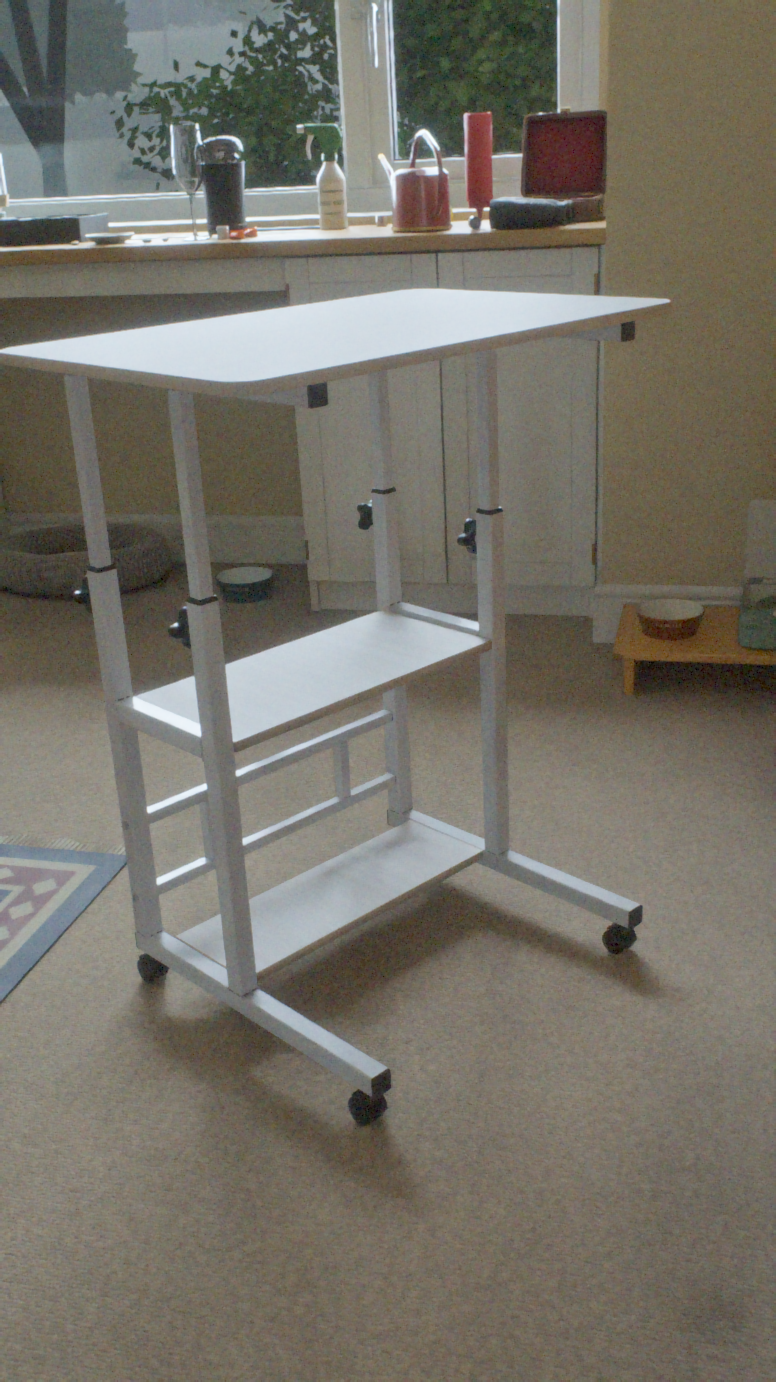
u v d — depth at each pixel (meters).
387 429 1.716
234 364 1.172
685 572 2.632
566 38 2.948
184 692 1.554
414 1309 1.184
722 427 2.514
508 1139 1.377
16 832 2.070
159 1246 1.267
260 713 1.484
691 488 2.569
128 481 3.380
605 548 2.651
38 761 2.313
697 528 2.594
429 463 2.793
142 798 1.580
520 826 2.003
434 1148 1.370
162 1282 1.227
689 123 2.338
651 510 2.602
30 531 3.344
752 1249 1.228
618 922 1.655
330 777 2.194
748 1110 1.400
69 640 2.896
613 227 2.428
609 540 2.643
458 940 1.725
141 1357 1.153
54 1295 1.220
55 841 2.036
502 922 1.759
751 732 2.274
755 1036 1.513
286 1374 1.129
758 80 2.290
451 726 2.362
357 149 3.116
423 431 2.771
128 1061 1.529
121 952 1.740
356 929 1.762
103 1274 1.240
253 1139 1.397
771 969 1.632
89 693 2.599
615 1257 1.227
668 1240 1.243
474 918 1.772
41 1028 1.596
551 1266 1.221
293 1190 1.326
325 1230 1.275
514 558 2.835
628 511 2.613
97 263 2.817
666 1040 1.514
